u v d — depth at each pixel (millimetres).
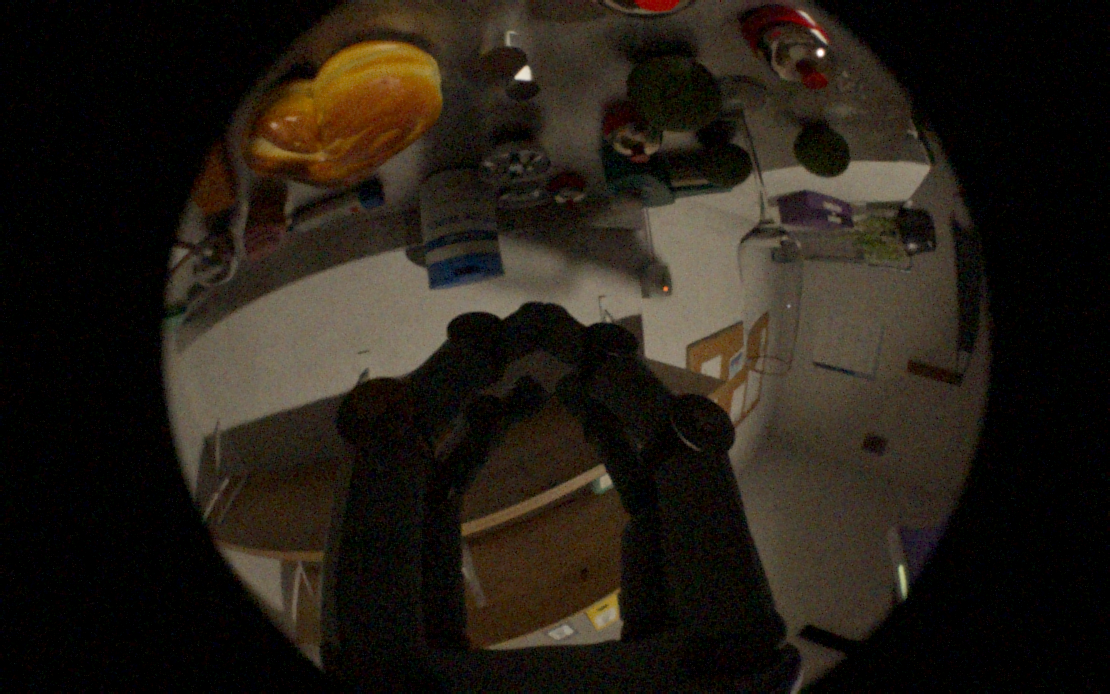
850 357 1062
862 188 214
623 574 51
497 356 64
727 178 211
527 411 93
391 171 176
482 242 260
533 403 95
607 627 662
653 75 84
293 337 237
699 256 714
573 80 116
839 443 1144
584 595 320
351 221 242
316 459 267
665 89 88
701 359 779
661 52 81
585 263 509
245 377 165
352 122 55
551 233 459
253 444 166
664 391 54
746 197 492
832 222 351
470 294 403
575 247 491
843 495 836
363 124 62
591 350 66
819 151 110
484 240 262
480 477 281
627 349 66
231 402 132
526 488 260
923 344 465
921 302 451
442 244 240
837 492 893
